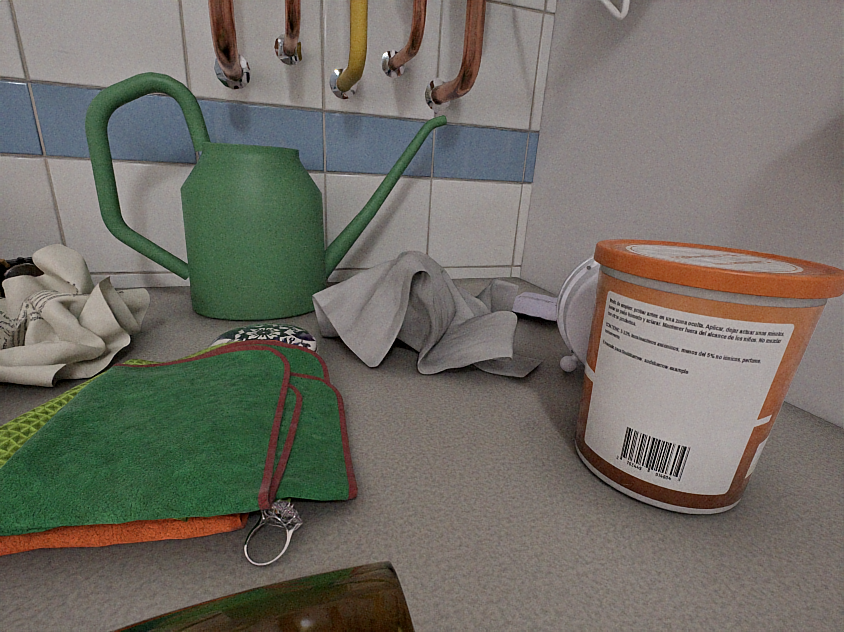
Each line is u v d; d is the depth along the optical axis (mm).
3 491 175
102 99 388
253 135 535
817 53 324
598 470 243
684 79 427
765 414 203
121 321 362
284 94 531
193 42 486
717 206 403
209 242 428
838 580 191
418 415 300
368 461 250
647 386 211
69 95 467
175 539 192
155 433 220
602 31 526
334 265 523
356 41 441
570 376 373
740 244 385
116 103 395
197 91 502
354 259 629
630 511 224
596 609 172
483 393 335
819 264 213
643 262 197
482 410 311
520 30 598
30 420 226
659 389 207
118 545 187
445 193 640
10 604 160
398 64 529
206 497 186
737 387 194
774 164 356
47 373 290
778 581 189
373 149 587
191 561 182
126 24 462
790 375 200
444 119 524
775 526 220
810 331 193
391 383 342
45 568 175
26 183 479
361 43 443
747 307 182
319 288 498
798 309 182
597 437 241
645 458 220
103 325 336
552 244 644
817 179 329
